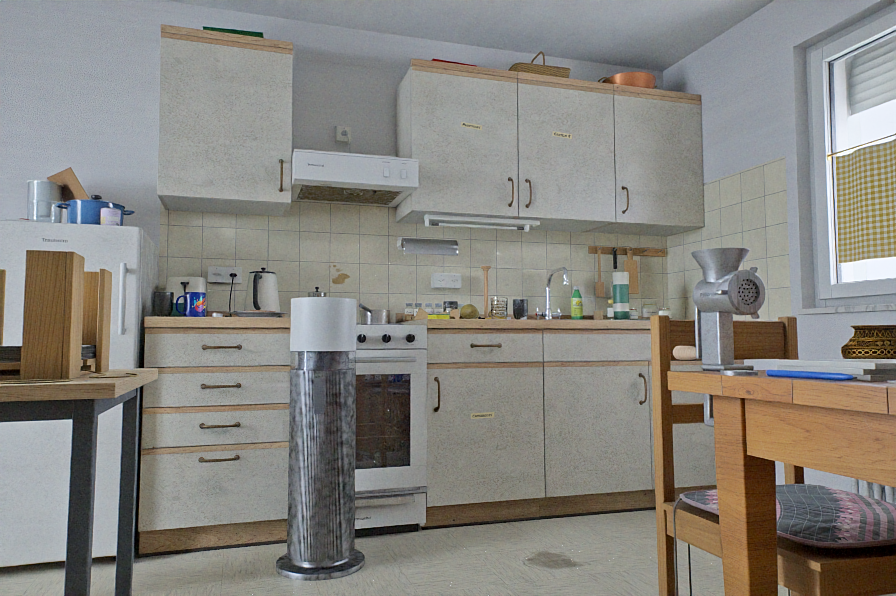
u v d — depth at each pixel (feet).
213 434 8.253
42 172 9.600
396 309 11.019
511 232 11.746
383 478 8.784
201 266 10.148
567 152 10.961
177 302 8.360
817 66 9.722
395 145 11.214
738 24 11.037
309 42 10.894
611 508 10.074
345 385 7.680
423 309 11.160
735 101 11.052
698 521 4.226
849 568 3.485
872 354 3.766
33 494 7.529
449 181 10.300
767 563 3.426
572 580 7.255
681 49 11.987
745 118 10.826
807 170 9.876
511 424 9.453
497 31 11.240
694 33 11.376
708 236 11.595
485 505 9.476
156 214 10.012
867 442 2.786
